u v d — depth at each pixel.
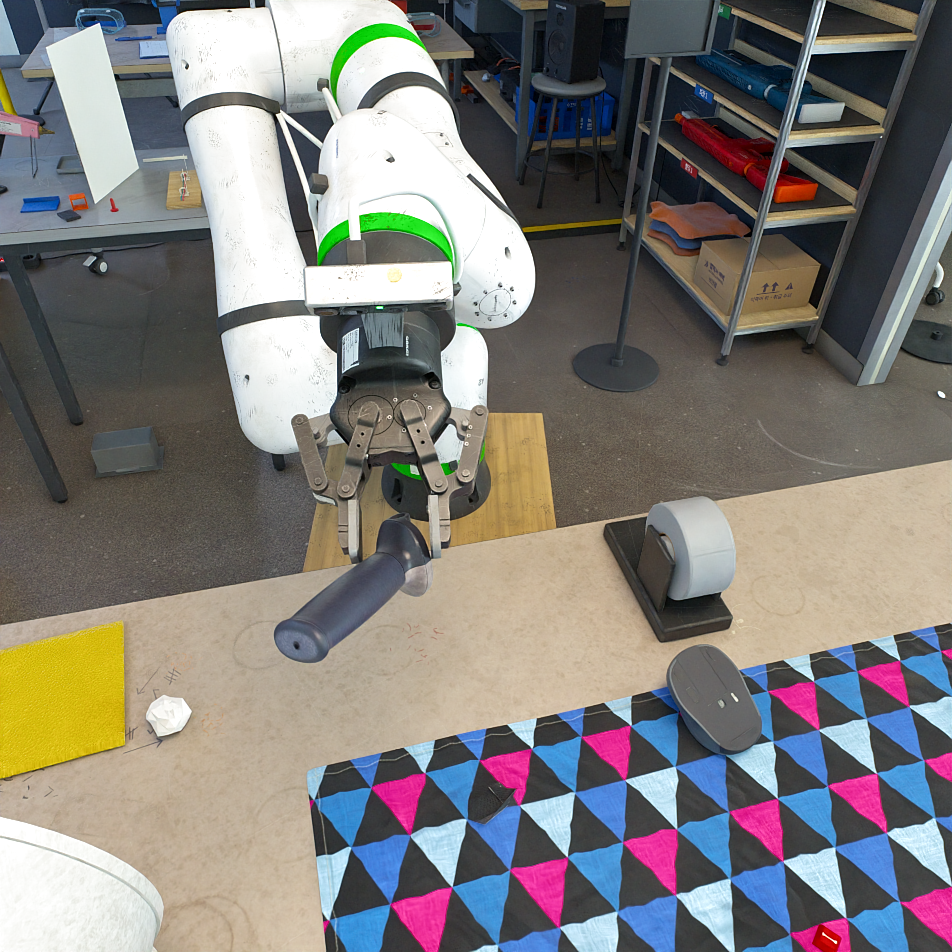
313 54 0.891
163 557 1.878
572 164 3.941
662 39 1.903
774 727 0.761
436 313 0.554
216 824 0.681
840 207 2.309
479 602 0.873
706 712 0.733
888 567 0.925
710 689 0.743
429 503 0.502
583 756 0.734
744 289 2.391
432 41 2.852
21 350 2.553
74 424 2.258
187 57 0.869
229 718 0.759
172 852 0.662
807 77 2.427
